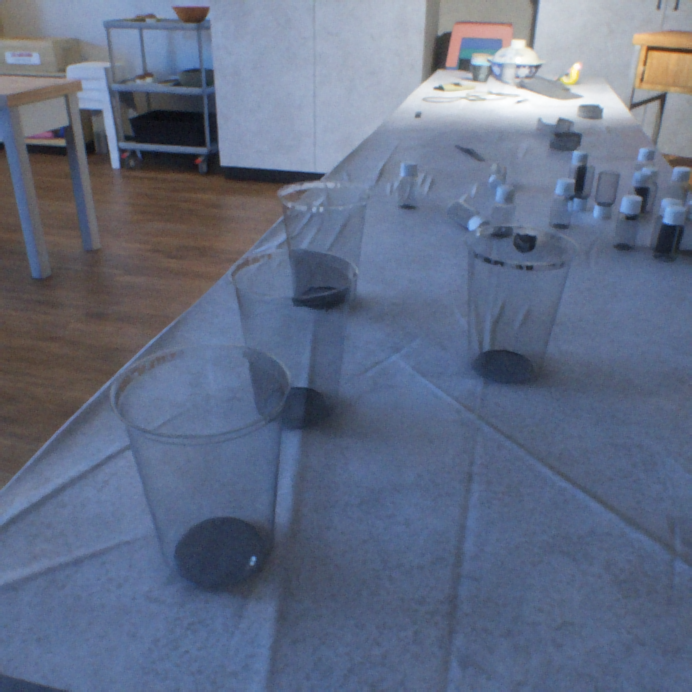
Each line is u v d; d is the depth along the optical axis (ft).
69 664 1.415
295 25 12.431
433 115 7.209
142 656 1.437
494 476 1.985
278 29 12.528
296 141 13.418
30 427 6.422
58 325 8.288
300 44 12.564
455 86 8.816
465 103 7.941
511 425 2.213
